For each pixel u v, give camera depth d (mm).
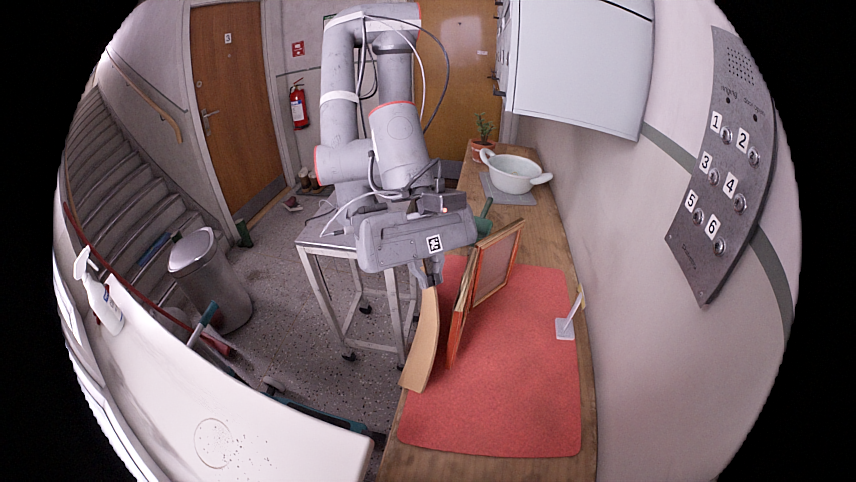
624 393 301
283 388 1051
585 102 352
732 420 66
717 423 89
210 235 1145
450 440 348
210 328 1312
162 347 275
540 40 310
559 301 560
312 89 2198
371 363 1259
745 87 67
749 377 71
